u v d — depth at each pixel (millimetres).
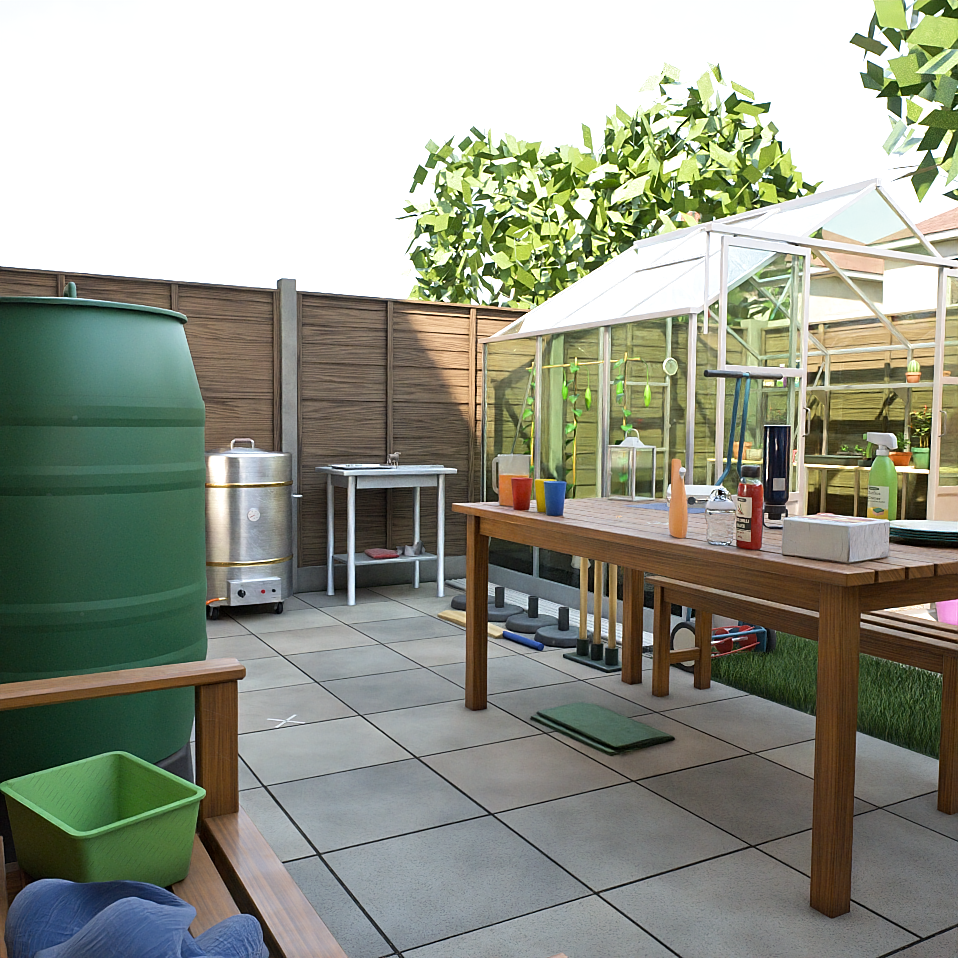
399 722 3134
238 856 1218
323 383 5520
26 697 1197
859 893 2016
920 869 2128
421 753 2843
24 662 1746
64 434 1736
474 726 3100
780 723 3163
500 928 1862
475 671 3261
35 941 874
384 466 5226
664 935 1842
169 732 1943
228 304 5216
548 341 6266
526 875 2082
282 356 5336
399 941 1813
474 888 2022
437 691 3500
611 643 3838
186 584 1947
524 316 6004
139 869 1098
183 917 864
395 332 5732
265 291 5314
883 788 2602
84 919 911
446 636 4402
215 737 1333
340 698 3400
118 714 1827
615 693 3497
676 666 3900
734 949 1795
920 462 5417
